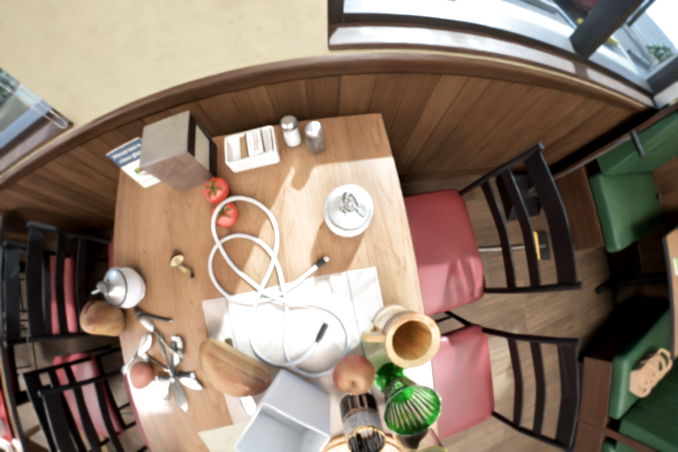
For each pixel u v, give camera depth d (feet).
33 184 1.674
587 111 2.223
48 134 1.209
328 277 1.632
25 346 3.045
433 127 2.647
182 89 1.437
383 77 1.790
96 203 2.775
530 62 1.513
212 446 1.291
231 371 1.211
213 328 1.519
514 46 1.515
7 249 1.231
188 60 1.266
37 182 1.685
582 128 2.711
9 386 1.072
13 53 0.471
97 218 3.309
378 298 1.611
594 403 2.725
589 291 4.036
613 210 2.914
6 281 1.150
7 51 0.433
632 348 2.387
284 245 1.672
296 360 1.463
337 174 1.798
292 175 1.786
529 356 3.725
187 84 1.440
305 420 1.004
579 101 2.029
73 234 1.850
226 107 1.821
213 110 1.812
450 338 2.364
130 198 1.706
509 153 3.598
